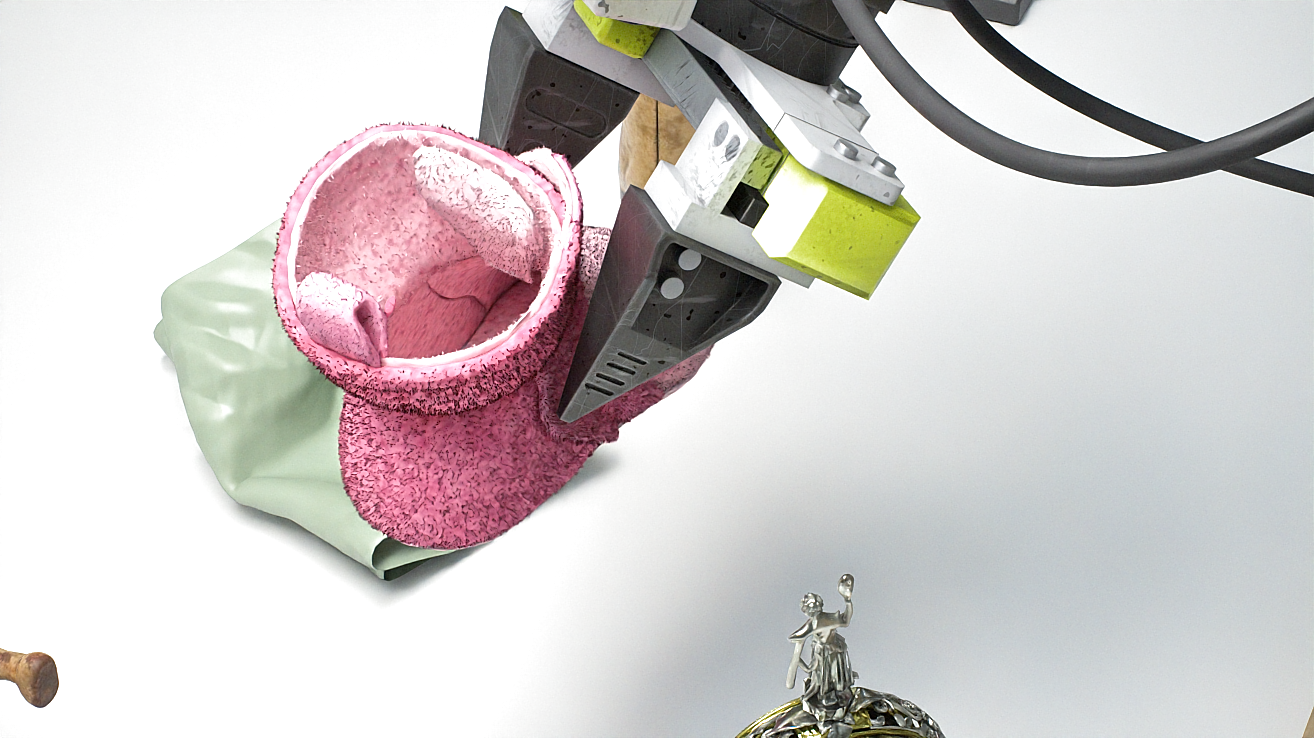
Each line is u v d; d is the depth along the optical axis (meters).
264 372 1.024
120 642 0.990
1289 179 0.853
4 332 1.099
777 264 0.770
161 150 1.175
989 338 1.096
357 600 1.003
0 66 1.214
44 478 1.045
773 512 1.033
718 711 0.968
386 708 0.969
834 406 1.070
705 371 1.084
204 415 1.022
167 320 1.034
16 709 0.969
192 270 1.124
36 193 1.156
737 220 0.762
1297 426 1.063
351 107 1.195
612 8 0.736
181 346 1.029
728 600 1.003
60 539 1.024
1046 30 1.231
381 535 0.985
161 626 0.995
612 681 0.977
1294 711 0.968
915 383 1.079
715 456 1.052
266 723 0.965
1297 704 0.970
